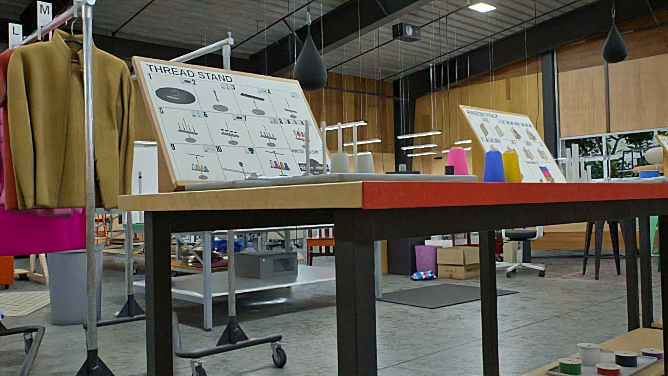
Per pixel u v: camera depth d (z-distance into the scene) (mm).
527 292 5421
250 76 1465
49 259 4481
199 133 1262
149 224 1241
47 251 2919
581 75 16824
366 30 14093
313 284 6315
